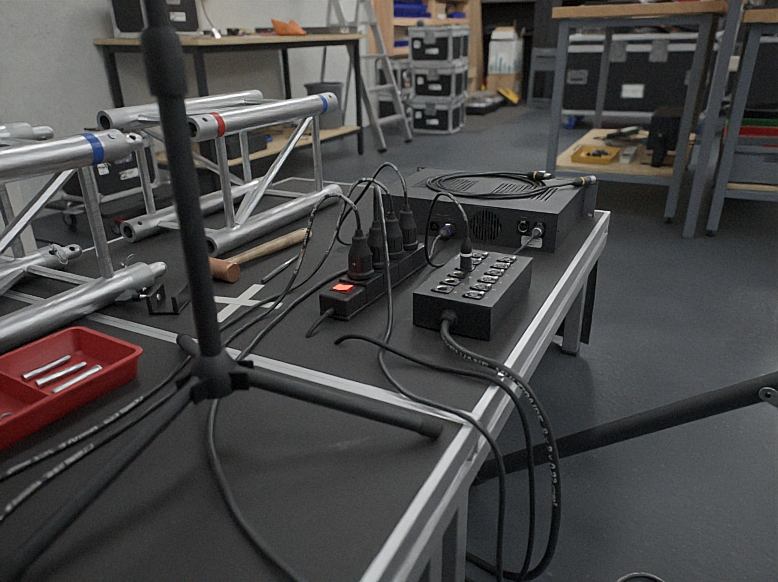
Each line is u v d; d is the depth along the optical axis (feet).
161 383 2.667
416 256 3.812
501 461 2.370
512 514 3.711
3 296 3.638
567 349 5.462
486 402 2.524
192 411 2.502
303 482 2.097
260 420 2.434
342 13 13.574
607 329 5.929
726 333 5.815
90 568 1.788
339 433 2.346
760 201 9.978
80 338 2.943
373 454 2.227
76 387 2.460
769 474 4.016
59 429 2.411
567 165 9.486
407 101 19.037
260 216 4.552
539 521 3.656
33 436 2.374
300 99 4.733
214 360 2.159
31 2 9.230
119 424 2.431
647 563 3.370
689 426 4.493
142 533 1.904
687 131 8.438
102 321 3.303
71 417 2.484
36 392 2.476
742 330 5.866
